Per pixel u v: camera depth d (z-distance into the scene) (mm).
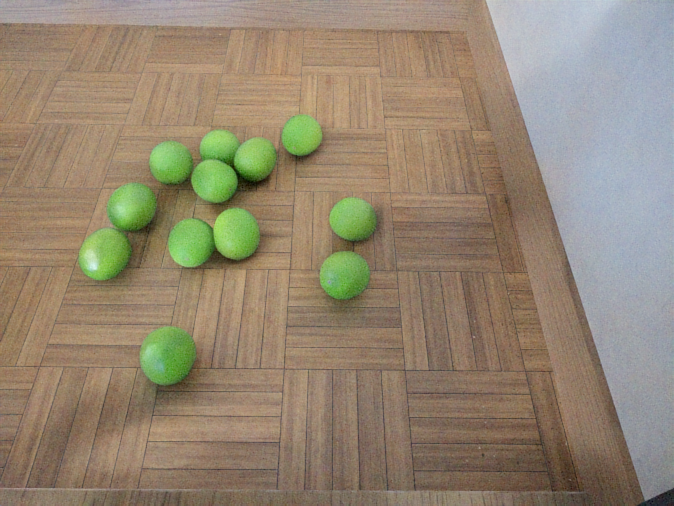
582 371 481
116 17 886
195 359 514
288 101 787
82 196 670
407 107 784
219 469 481
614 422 442
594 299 486
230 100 786
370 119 766
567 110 545
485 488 475
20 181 683
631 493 410
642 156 415
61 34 877
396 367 542
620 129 447
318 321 571
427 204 673
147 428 501
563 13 558
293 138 680
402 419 510
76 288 590
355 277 550
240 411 512
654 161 400
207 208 662
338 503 309
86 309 575
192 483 473
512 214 665
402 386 530
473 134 752
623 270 439
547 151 593
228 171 637
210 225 646
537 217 588
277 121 760
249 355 547
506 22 735
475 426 508
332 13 880
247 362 542
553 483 479
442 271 613
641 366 413
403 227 650
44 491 310
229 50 859
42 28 886
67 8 874
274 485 473
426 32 900
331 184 690
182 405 515
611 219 459
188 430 501
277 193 679
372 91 804
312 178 695
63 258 613
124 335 557
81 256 566
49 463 481
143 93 791
